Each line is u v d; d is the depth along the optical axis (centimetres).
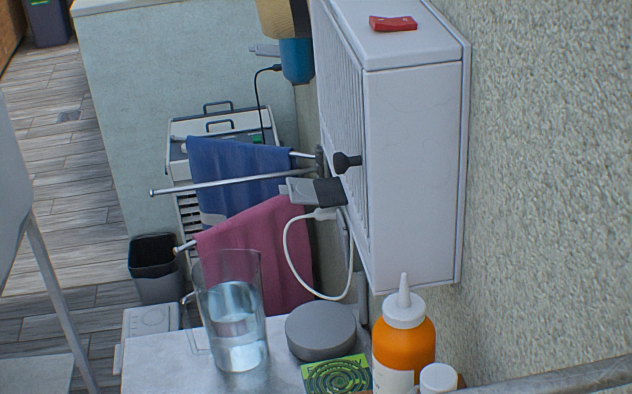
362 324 149.8
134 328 241.1
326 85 87.3
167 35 233.9
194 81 244.3
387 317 65.5
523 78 50.3
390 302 66.5
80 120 428.5
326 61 83.9
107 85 240.3
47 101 457.9
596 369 29.6
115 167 258.0
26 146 406.4
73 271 303.0
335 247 194.2
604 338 43.1
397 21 64.1
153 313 247.0
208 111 251.3
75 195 355.7
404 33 63.1
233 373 140.9
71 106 447.3
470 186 66.9
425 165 66.0
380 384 69.6
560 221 47.6
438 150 65.3
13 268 307.9
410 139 64.3
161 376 141.6
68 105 449.1
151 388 139.0
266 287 179.9
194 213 236.3
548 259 50.6
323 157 190.4
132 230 274.1
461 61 60.9
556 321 50.6
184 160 214.4
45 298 288.9
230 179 175.8
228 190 191.6
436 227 70.2
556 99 45.4
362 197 72.4
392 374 67.4
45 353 261.4
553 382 29.3
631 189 37.5
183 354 146.4
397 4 69.9
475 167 64.5
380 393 70.4
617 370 29.5
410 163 65.7
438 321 87.5
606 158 39.9
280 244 178.6
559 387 29.3
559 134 45.8
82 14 225.1
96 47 232.4
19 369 223.8
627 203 38.2
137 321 244.1
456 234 71.3
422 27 64.0
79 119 429.9
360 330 148.3
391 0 71.1
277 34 133.6
